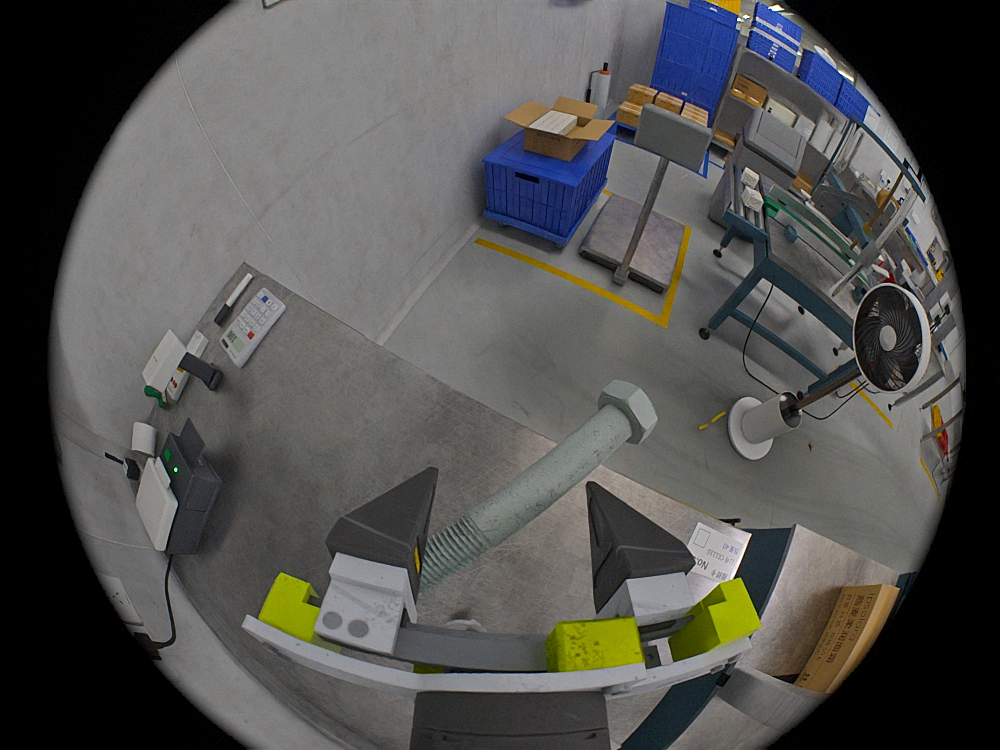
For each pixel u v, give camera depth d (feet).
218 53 0.575
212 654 0.598
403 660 0.196
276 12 0.656
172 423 1.339
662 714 0.921
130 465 0.951
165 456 1.006
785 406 2.924
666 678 0.176
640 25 5.001
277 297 1.680
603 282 4.678
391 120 2.448
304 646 0.171
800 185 5.543
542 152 3.814
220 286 1.782
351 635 0.192
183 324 1.557
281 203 1.966
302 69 1.295
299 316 1.613
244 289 1.733
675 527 1.168
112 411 0.991
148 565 0.692
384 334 4.339
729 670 0.816
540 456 1.316
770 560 1.151
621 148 6.427
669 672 0.182
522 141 4.013
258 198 1.735
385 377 1.459
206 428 1.340
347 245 2.955
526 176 5.084
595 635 0.200
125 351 1.064
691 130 2.104
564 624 0.211
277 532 1.149
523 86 3.910
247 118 1.216
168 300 1.351
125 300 0.963
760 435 3.315
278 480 1.252
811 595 0.890
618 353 4.213
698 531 1.147
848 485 3.164
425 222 3.977
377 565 0.258
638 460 3.656
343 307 3.366
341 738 0.599
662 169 2.706
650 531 0.334
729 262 4.952
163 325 1.371
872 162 3.244
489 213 4.670
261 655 0.836
